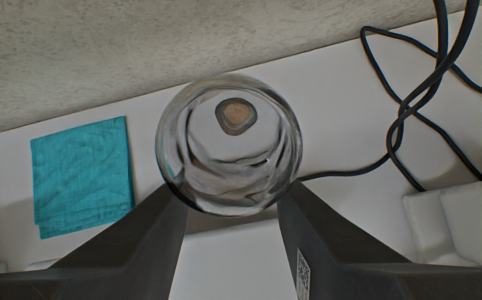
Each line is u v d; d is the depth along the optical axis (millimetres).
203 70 464
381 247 78
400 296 50
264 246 279
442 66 217
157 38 371
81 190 464
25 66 379
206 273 255
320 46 456
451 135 383
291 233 105
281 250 284
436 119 389
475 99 384
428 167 383
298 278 101
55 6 297
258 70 445
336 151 406
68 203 464
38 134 499
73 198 464
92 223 454
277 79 437
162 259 95
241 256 269
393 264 69
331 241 80
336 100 417
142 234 82
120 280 69
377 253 76
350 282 67
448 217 330
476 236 279
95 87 456
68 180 470
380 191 389
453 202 311
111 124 468
